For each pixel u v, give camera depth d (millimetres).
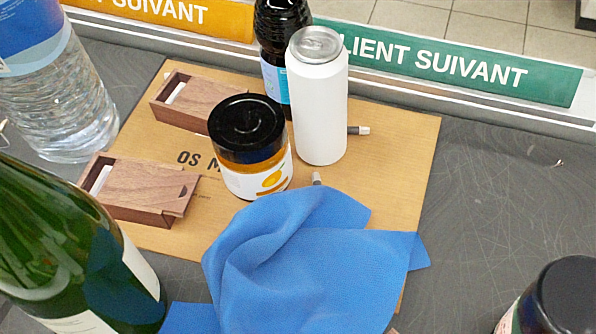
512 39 1932
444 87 559
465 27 1960
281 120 453
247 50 585
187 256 474
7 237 277
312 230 472
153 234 485
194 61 614
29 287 302
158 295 424
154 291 415
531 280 476
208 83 548
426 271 478
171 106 530
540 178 538
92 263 321
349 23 612
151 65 608
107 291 347
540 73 552
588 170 546
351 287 459
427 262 479
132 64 608
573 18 2007
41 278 301
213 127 446
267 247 442
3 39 391
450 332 448
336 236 465
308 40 426
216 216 497
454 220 508
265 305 421
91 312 348
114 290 354
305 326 438
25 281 298
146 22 618
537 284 322
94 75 493
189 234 486
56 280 307
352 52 582
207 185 516
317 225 489
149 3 605
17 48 401
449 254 488
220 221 494
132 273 371
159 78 591
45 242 291
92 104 490
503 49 1901
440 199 521
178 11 602
